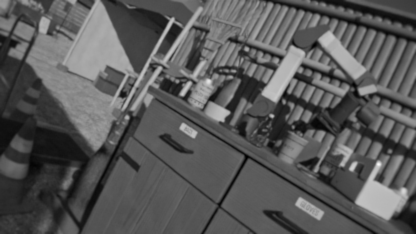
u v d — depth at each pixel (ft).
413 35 3.689
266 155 2.606
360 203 2.157
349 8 4.374
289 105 4.517
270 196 2.539
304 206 2.362
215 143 2.978
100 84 20.310
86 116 12.169
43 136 6.331
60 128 9.130
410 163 3.419
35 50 22.408
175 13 14.928
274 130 4.542
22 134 4.206
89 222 3.663
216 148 2.956
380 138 3.694
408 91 3.653
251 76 5.048
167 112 3.425
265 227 2.486
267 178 2.598
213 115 3.761
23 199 4.618
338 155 2.960
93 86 20.738
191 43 5.949
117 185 3.555
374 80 2.956
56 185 5.798
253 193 2.629
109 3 20.612
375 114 2.949
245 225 2.663
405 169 3.434
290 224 2.257
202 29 5.846
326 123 3.220
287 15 4.945
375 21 4.025
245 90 5.014
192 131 3.164
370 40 4.092
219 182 2.839
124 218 3.359
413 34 3.687
